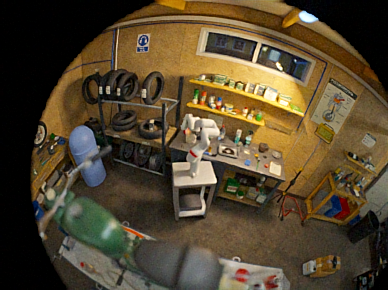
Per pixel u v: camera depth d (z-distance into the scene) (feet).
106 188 7.736
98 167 7.240
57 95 4.814
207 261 1.887
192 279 1.687
